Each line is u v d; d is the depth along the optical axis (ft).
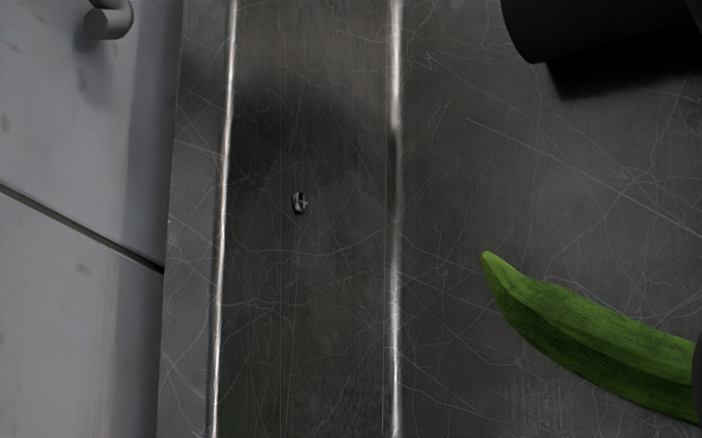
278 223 1.254
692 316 1.297
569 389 1.340
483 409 1.379
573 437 1.326
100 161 1.223
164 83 1.331
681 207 1.328
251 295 1.197
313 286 1.300
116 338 1.217
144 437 1.238
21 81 1.130
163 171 1.314
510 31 1.365
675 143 1.347
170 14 1.352
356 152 1.416
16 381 1.088
